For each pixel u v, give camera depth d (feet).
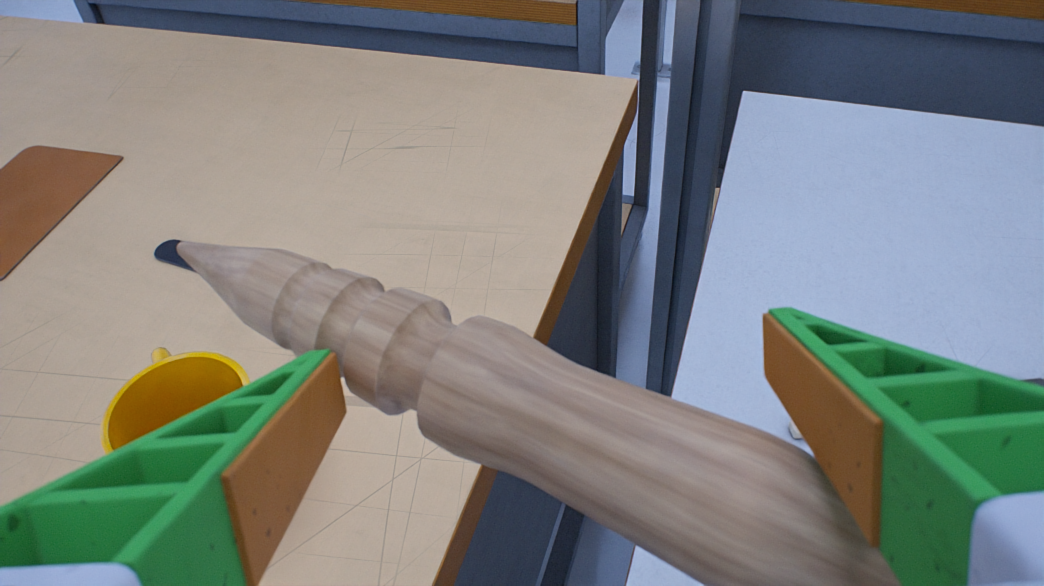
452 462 1.603
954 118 2.292
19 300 2.031
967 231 1.960
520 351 0.426
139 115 2.621
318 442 0.408
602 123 2.393
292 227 2.155
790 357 0.387
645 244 5.652
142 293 2.016
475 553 2.031
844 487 0.323
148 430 1.474
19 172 2.428
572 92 2.524
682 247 3.385
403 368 0.445
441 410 0.421
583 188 2.183
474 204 2.168
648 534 0.379
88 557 0.293
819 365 0.347
